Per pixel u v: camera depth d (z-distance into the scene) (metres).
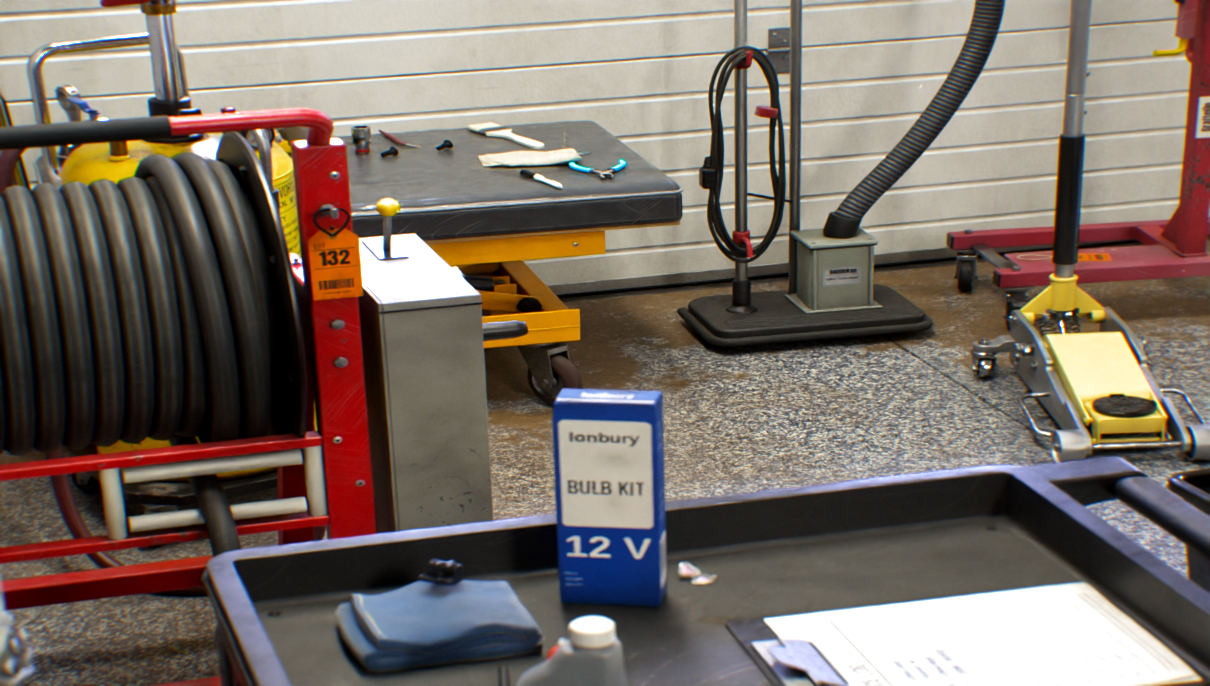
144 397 2.904
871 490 2.308
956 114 5.196
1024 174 5.302
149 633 3.531
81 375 2.859
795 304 4.862
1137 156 5.361
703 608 2.161
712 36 4.966
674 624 2.130
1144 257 4.898
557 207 4.225
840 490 2.300
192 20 4.660
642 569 2.148
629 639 2.101
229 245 2.865
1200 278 5.180
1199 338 4.781
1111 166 5.354
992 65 5.169
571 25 4.876
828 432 4.298
